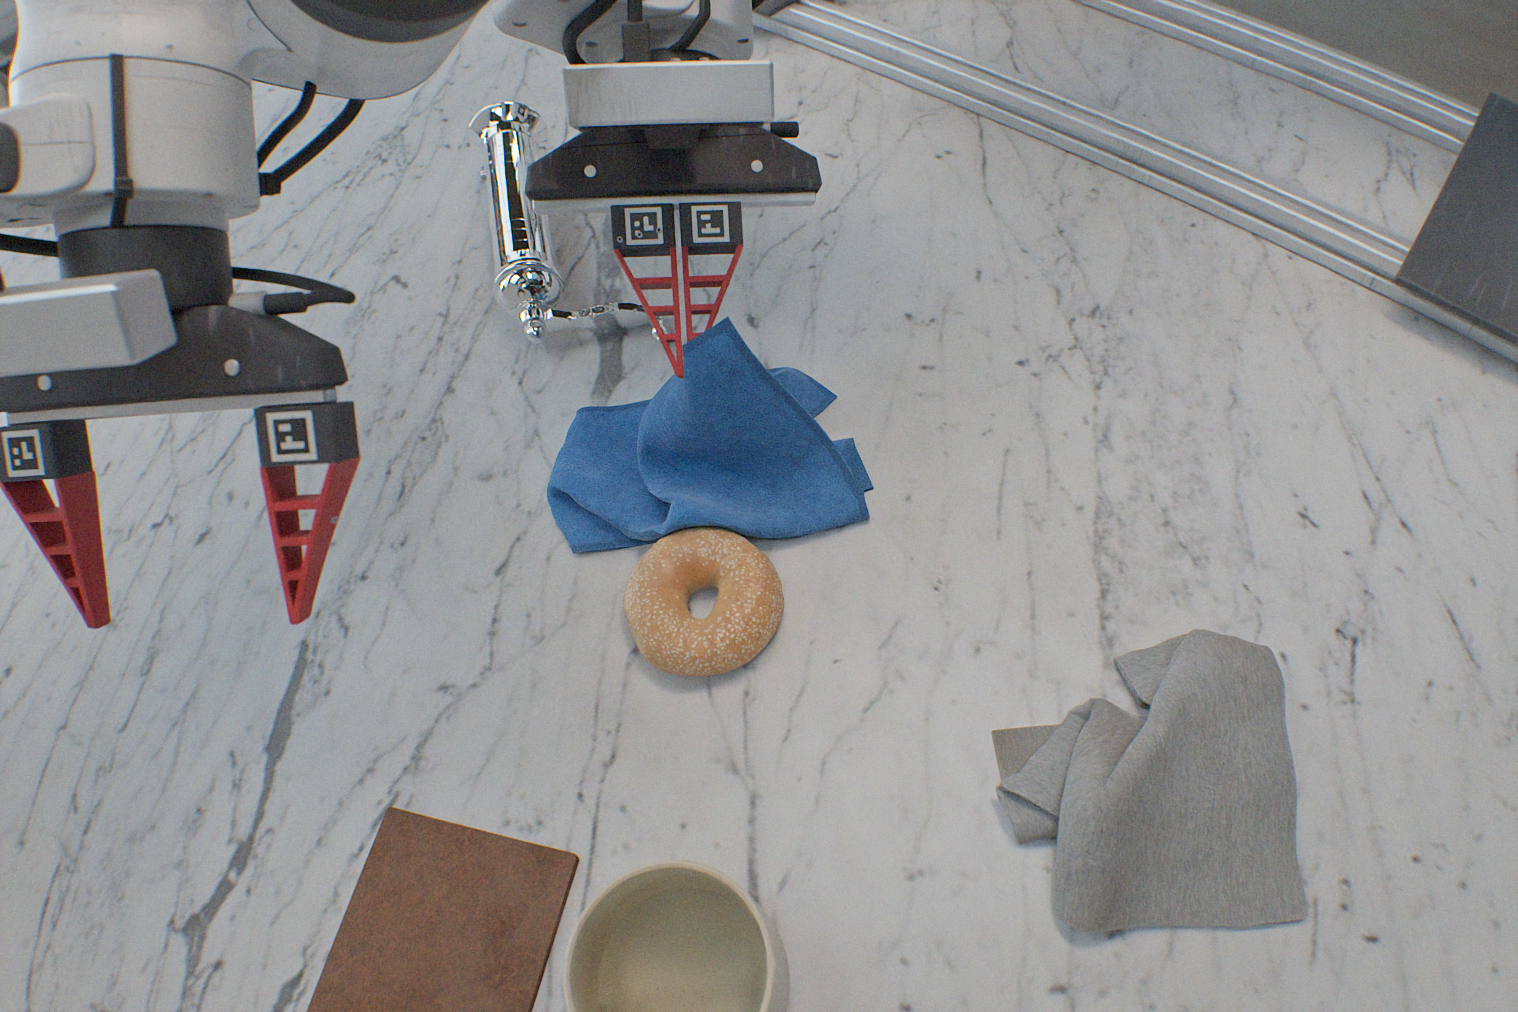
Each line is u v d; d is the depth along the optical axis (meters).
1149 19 0.786
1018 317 0.599
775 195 0.459
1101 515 0.511
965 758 0.439
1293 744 0.433
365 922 0.401
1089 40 0.785
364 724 0.462
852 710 0.455
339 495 0.345
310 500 0.336
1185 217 0.648
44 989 0.388
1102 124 0.664
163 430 0.581
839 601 0.489
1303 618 0.470
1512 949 0.371
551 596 0.499
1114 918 0.384
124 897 0.414
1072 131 0.684
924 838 0.419
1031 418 0.552
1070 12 0.813
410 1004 0.381
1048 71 0.758
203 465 0.563
